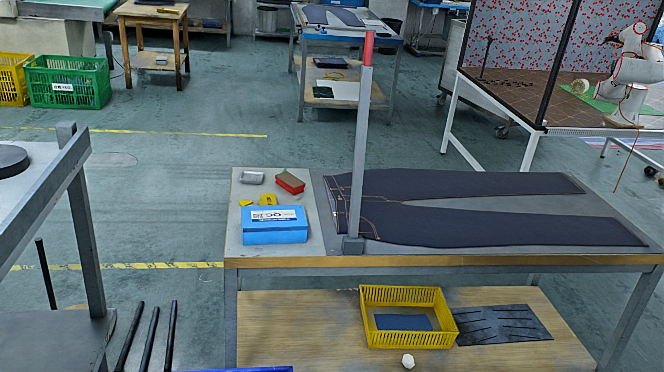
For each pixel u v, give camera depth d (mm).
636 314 1822
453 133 4760
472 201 1895
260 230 1503
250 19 7573
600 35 4000
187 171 3593
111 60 5461
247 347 1940
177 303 2400
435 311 2209
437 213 1781
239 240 1540
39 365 1076
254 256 1476
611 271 1706
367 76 1361
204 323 2300
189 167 3650
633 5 3919
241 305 2141
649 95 3645
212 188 3408
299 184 1822
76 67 4933
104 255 2671
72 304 2336
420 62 7160
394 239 1609
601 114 3142
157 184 3389
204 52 6550
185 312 2352
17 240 718
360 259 1530
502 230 1719
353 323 2107
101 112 4418
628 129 2938
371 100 4788
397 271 1580
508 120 4610
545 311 2292
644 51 2824
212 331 2262
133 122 4288
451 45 5208
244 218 1534
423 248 1586
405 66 6878
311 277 2661
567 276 2886
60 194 873
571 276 2889
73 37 4848
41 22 4584
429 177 2034
